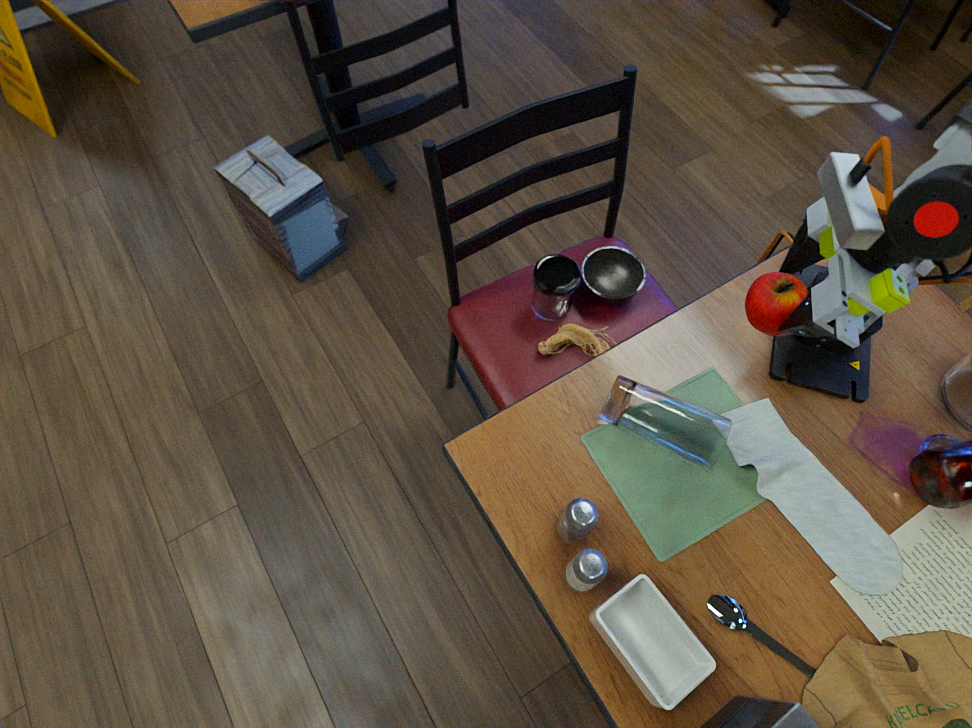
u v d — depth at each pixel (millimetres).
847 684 662
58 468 1526
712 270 1819
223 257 1828
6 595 1389
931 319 882
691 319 879
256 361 1668
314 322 1726
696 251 1851
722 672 671
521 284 1214
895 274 534
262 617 1372
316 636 1355
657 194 1954
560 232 1880
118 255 1828
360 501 1494
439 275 1803
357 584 1406
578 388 827
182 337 1701
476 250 1111
